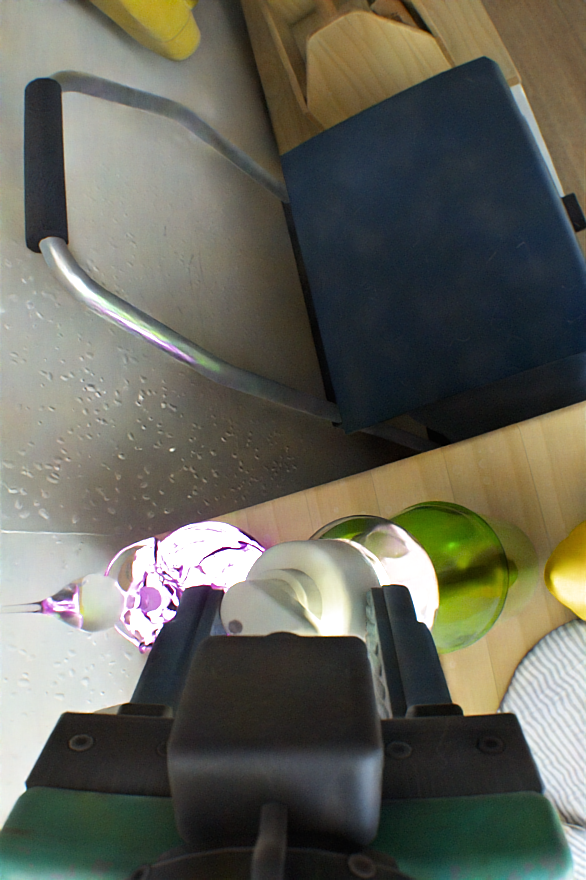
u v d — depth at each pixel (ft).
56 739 0.326
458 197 1.864
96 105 1.956
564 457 1.110
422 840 0.254
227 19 3.224
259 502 2.107
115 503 1.564
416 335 1.886
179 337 1.463
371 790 0.242
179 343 1.460
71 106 1.841
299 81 2.730
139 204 2.014
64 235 1.250
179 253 2.133
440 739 0.324
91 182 1.831
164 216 2.120
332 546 0.591
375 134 2.029
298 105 3.023
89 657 1.350
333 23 2.214
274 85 3.117
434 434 2.964
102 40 2.093
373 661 0.493
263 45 3.195
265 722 0.256
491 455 1.179
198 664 0.300
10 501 1.301
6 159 1.546
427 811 0.271
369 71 2.492
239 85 3.051
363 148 2.045
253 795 0.243
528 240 1.742
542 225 1.728
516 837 0.250
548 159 3.134
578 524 1.084
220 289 2.294
